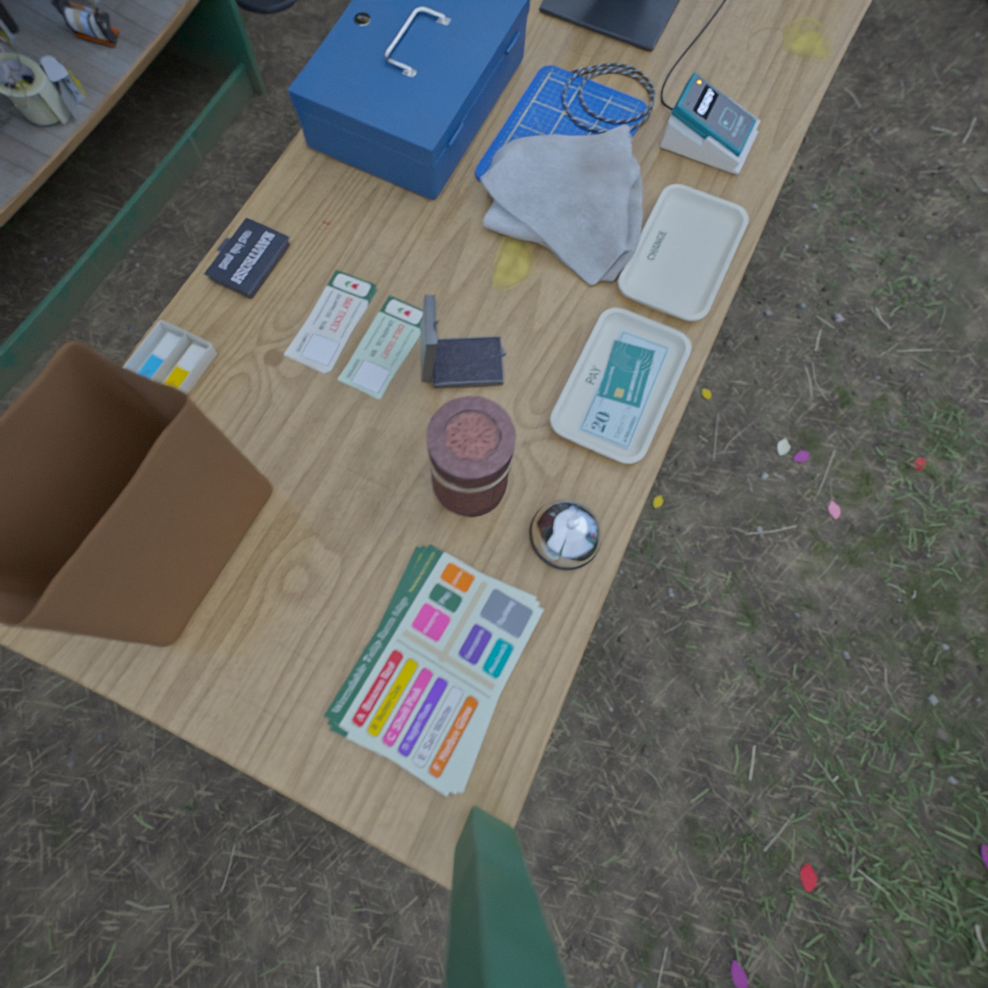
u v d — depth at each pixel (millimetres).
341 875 1394
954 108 2126
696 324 821
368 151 851
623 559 1632
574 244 830
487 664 670
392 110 816
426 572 701
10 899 1388
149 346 787
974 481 1718
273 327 810
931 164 2062
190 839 1414
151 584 582
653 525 1664
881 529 1670
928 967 1380
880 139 2097
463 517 730
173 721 655
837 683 1542
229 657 676
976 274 1931
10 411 508
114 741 1476
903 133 2102
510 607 690
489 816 611
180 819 1426
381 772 641
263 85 2113
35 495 567
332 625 688
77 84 1628
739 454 1734
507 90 948
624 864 1409
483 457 606
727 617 1588
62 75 1597
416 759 639
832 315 1884
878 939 1386
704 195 872
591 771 1467
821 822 1445
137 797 1439
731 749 1489
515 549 719
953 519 1675
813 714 1518
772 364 1828
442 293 832
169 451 519
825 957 1372
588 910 1381
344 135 846
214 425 564
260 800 1439
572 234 825
